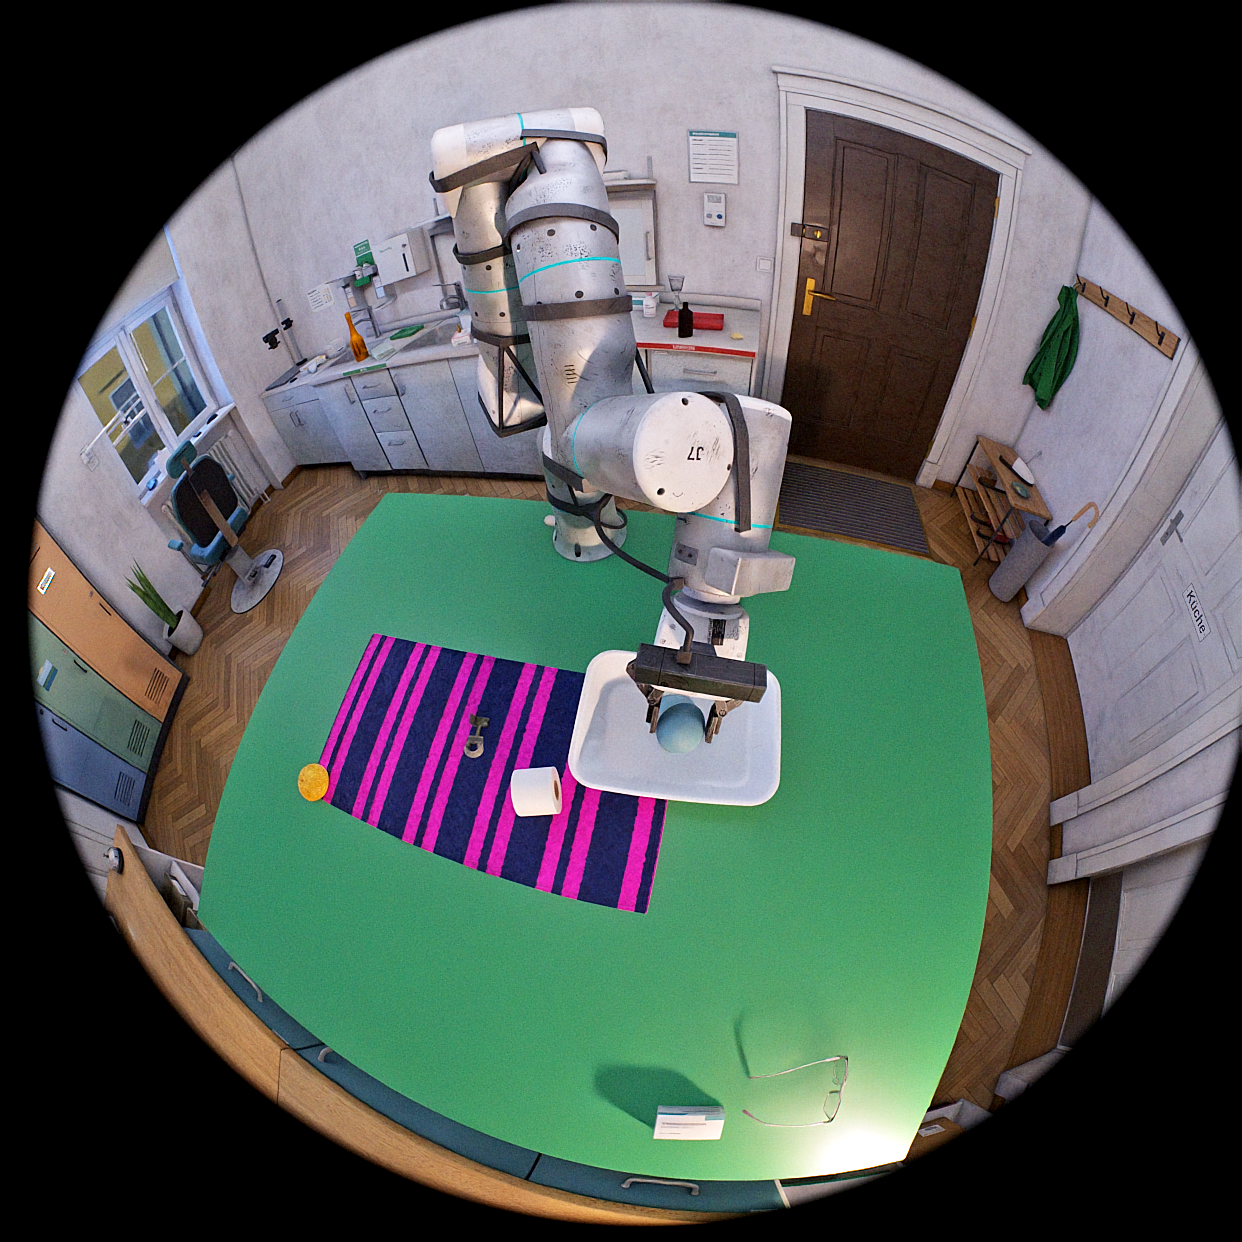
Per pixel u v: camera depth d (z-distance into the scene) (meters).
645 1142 0.261
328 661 0.772
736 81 0.722
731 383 1.611
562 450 0.413
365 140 0.914
